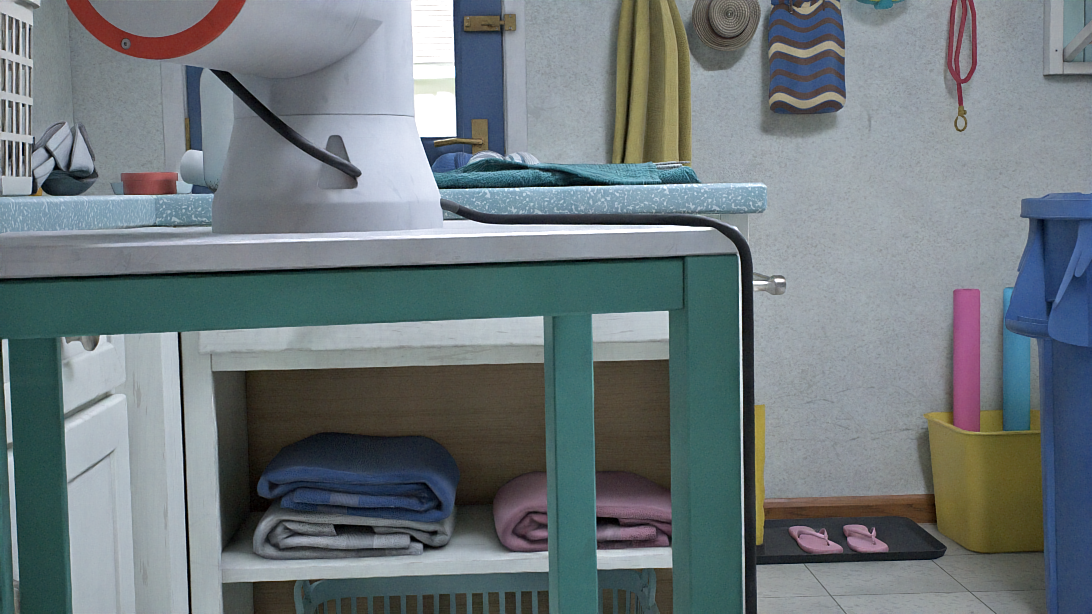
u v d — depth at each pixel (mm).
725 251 813
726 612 829
